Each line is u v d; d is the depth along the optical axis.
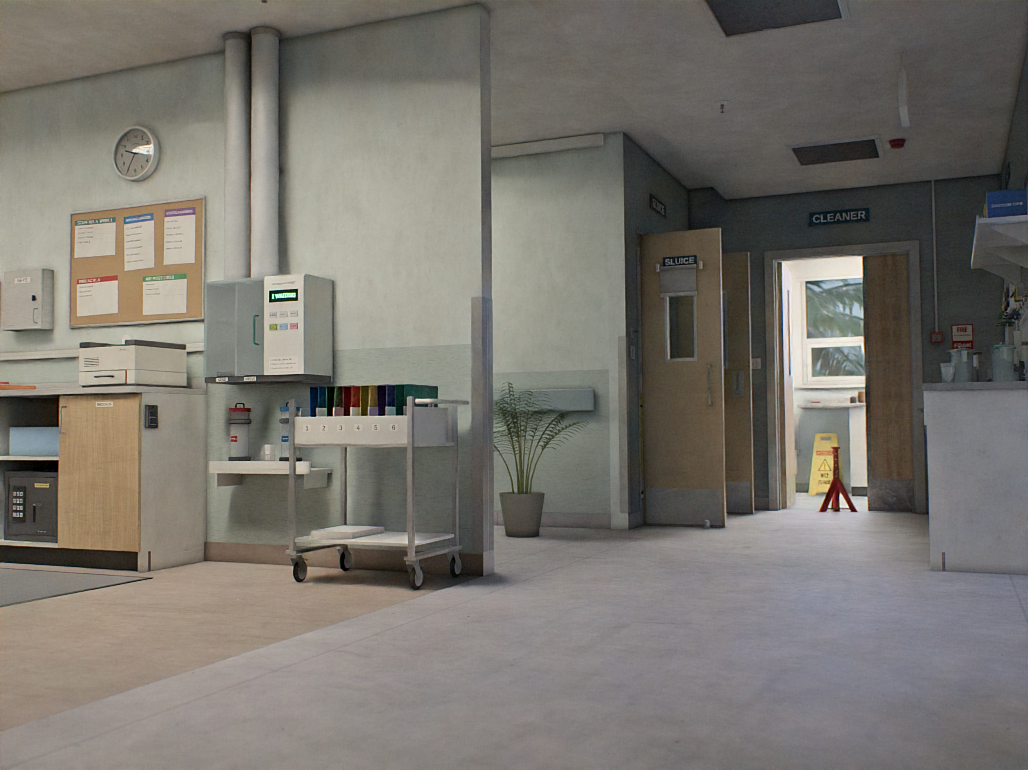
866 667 2.892
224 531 5.347
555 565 5.100
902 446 8.039
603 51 5.183
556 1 4.572
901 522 7.233
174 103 5.586
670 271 7.139
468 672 2.869
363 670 2.903
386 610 3.865
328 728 2.340
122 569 5.055
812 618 3.638
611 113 6.596
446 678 2.802
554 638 3.325
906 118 5.349
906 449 8.027
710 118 6.320
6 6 4.869
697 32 4.943
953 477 4.796
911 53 5.243
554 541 6.185
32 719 2.432
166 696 2.634
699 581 4.533
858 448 9.903
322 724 2.373
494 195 7.364
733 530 6.762
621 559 5.313
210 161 5.474
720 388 6.988
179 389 5.227
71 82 5.894
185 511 5.245
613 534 6.566
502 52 5.513
